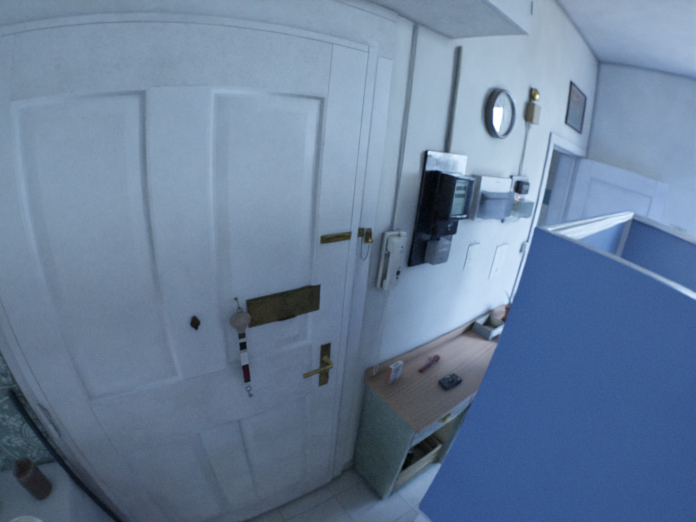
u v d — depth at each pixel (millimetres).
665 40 1066
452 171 1208
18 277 477
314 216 923
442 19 792
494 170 1441
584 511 406
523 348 518
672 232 1081
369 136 935
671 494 271
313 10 664
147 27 465
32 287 507
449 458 709
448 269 1510
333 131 841
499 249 1766
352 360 1313
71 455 686
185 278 755
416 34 880
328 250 996
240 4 563
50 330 561
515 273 2074
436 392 1383
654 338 323
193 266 757
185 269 747
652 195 1723
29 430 587
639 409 340
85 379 663
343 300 1120
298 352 1091
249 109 688
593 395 408
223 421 1007
